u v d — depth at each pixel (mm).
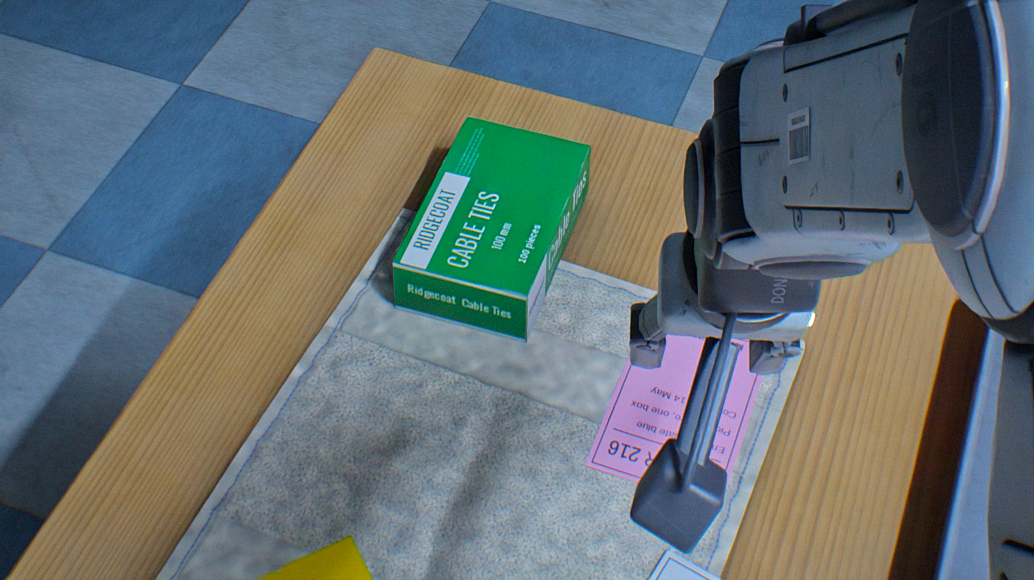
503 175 869
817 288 545
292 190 910
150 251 1906
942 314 858
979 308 239
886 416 808
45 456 1691
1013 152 220
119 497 759
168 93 2110
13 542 1614
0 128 2051
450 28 2226
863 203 335
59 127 2056
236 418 794
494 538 744
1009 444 244
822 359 833
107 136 2047
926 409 812
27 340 1803
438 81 982
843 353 837
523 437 786
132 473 769
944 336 847
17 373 1769
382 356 820
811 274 446
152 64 2151
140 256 1900
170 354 822
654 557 740
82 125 2060
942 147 236
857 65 342
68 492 760
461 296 822
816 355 835
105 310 1838
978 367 817
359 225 892
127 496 759
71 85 2115
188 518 752
